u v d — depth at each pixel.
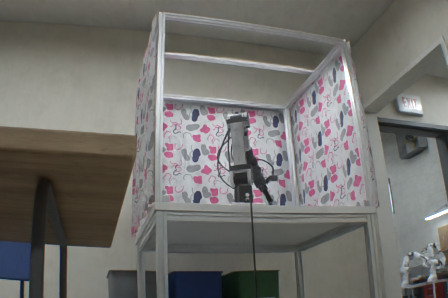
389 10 3.426
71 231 1.240
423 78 4.432
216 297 2.508
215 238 2.313
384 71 3.494
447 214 8.391
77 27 3.513
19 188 0.845
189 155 2.754
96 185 0.838
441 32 2.813
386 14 3.468
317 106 2.654
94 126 3.244
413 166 9.628
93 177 0.794
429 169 9.078
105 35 3.556
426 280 7.920
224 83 3.693
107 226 1.180
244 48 3.887
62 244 1.309
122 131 3.292
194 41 3.770
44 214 0.725
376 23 3.614
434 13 2.880
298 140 2.877
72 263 2.839
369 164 2.103
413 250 9.329
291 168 2.859
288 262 3.266
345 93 2.329
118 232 3.010
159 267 1.639
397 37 3.324
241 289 2.565
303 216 1.877
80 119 3.233
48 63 3.324
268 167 2.868
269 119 3.004
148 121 1.901
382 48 3.526
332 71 2.486
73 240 1.373
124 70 3.484
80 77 3.357
